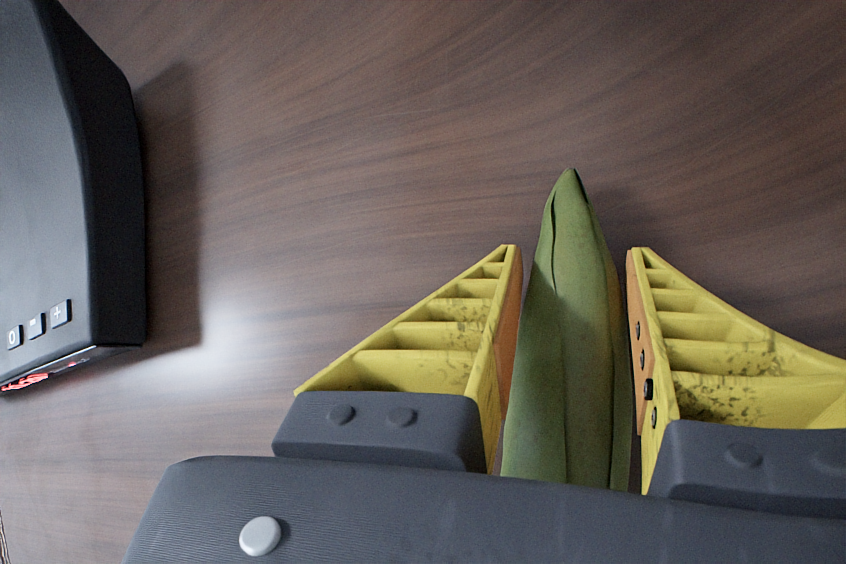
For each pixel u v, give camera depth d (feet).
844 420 0.186
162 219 0.580
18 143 0.514
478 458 0.259
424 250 0.449
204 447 0.648
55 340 0.575
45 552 0.931
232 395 0.605
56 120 0.474
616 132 0.338
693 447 0.184
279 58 0.446
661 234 0.343
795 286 0.317
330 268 0.500
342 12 0.408
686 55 0.317
